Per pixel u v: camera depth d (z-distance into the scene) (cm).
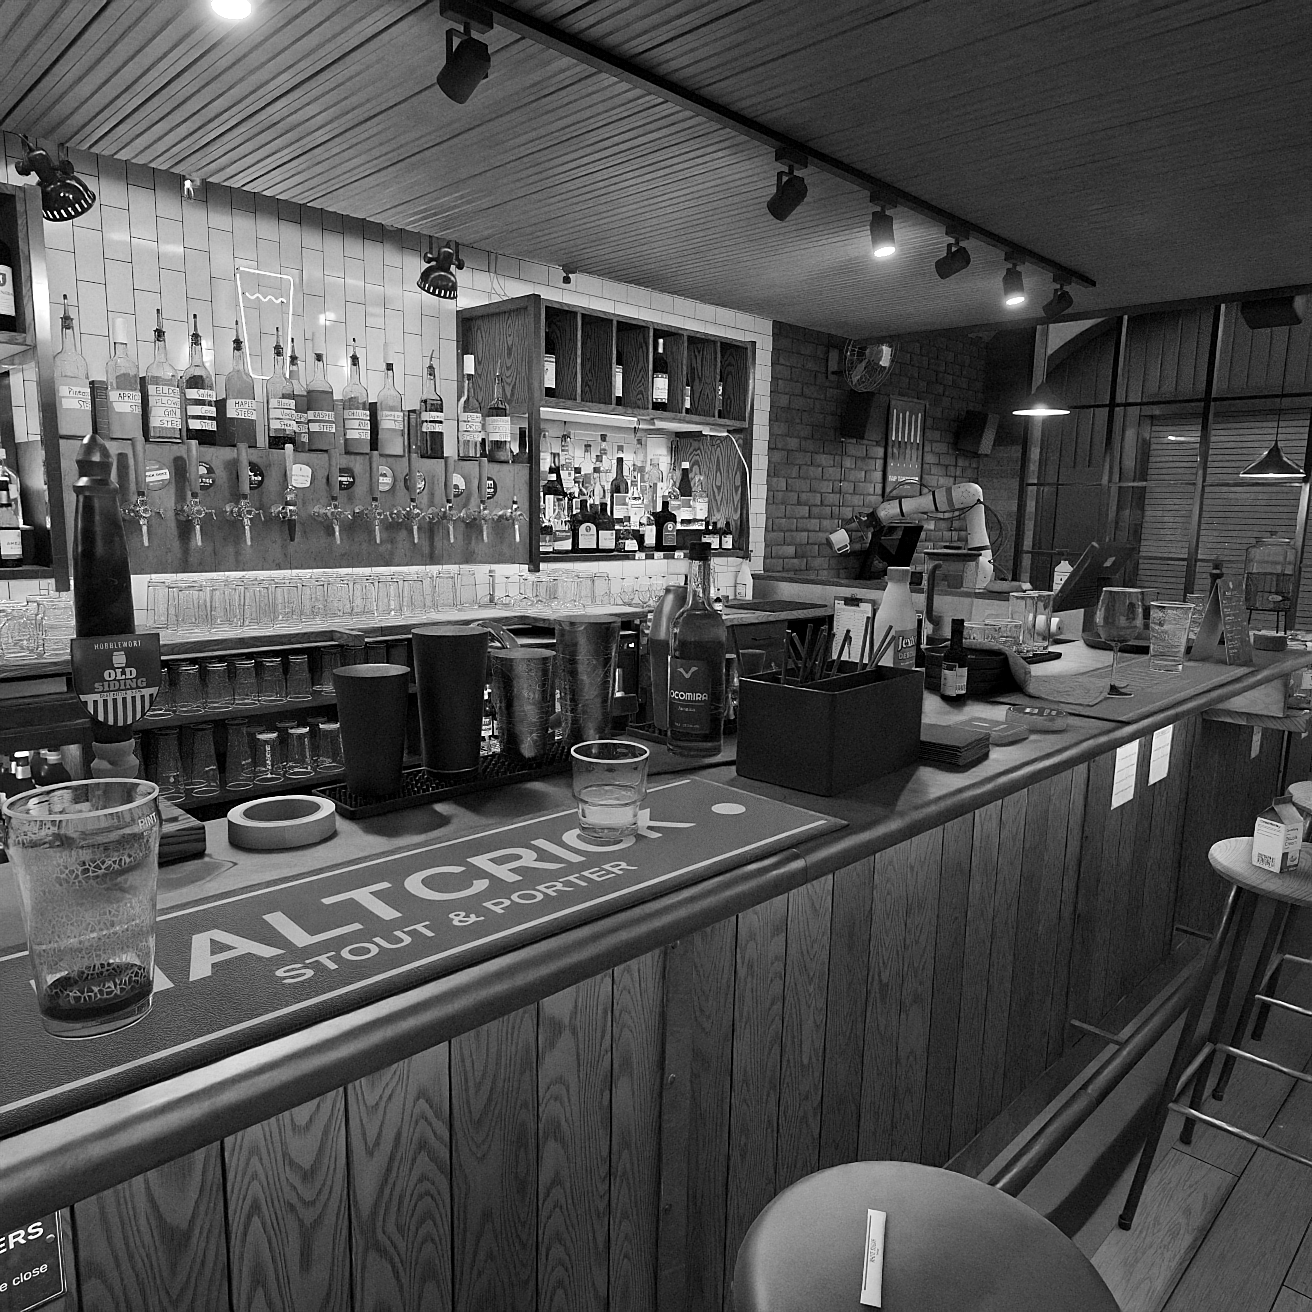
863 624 473.4
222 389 318.7
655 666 143.4
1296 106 199.4
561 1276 117.6
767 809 110.4
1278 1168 209.7
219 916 79.0
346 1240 95.0
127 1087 56.2
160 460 264.7
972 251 314.3
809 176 246.5
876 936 162.0
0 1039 60.8
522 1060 108.4
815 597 494.9
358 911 80.9
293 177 255.7
